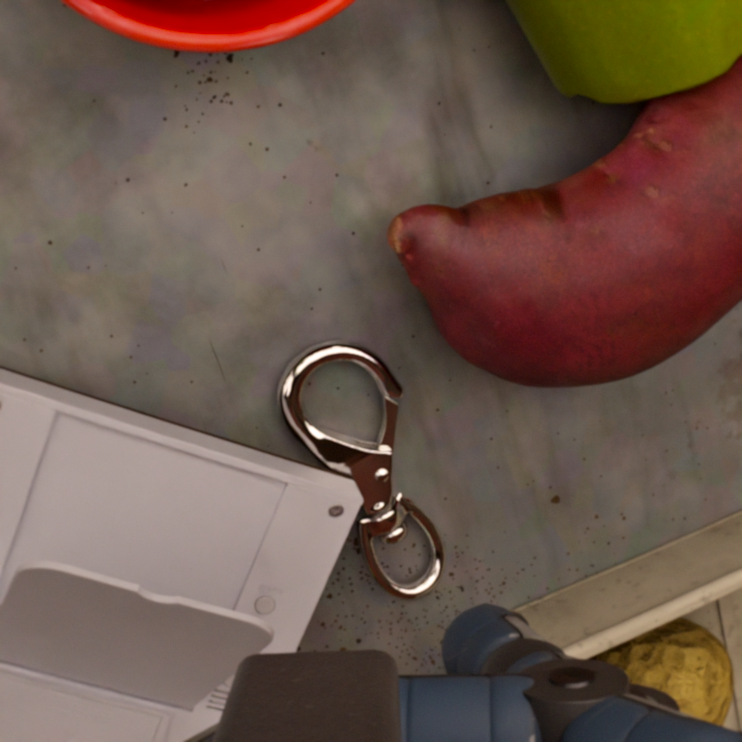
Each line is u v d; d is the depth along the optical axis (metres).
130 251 0.353
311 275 0.369
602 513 0.415
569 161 0.382
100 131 0.342
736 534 0.414
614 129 0.383
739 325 0.412
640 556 0.422
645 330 0.329
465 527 0.403
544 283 0.325
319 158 0.361
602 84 0.321
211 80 0.347
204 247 0.358
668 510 0.422
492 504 0.403
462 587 0.408
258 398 0.374
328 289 0.371
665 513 0.422
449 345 0.386
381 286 0.375
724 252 0.318
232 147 0.353
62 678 0.360
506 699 0.151
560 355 0.336
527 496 0.406
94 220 0.348
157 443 0.344
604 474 0.412
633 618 0.379
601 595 0.405
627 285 0.322
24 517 0.342
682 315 0.328
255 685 0.092
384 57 0.358
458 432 0.394
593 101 0.379
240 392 0.372
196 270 0.359
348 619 0.400
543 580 0.416
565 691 0.151
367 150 0.364
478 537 0.405
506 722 0.149
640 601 0.393
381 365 0.371
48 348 0.353
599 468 0.411
